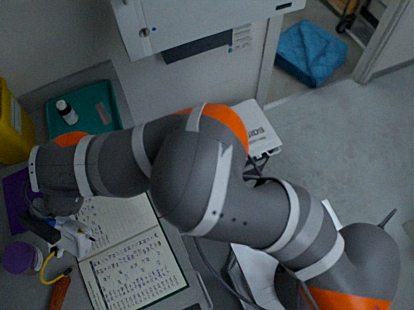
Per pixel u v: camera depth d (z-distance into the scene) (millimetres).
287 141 2131
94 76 1169
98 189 565
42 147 620
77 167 560
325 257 484
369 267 521
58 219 733
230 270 1635
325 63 2228
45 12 869
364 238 560
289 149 2104
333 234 497
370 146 2102
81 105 1176
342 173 2017
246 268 946
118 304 848
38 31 912
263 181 572
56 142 659
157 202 424
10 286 874
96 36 1039
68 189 666
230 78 1605
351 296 494
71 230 700
